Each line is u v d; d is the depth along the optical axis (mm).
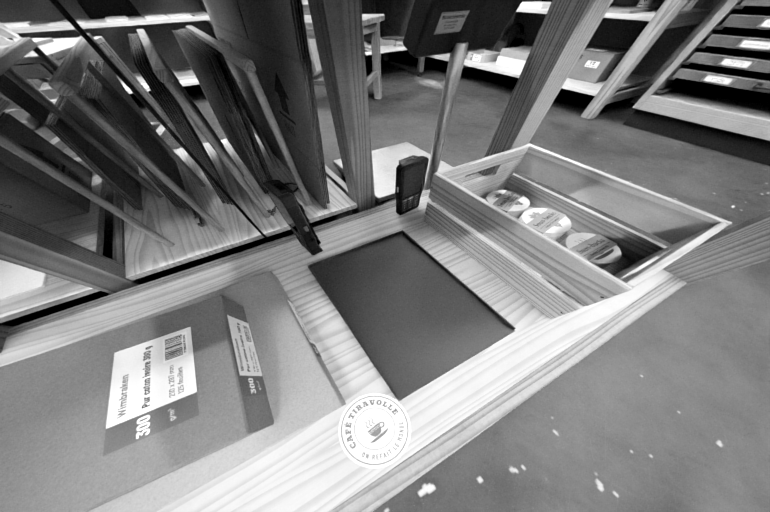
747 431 438
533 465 413
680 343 543
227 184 768
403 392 342
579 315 416
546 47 433
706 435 435
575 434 440
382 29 2061
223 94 493
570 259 318
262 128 842
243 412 251
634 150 1125
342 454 300
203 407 254
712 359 519
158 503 251
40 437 240
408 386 347
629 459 416
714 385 487
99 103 440
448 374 358
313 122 461
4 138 331
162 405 256
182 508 272
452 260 501
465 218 448
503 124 576
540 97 490
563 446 429
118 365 283
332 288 459
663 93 1173
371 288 457
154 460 227
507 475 405
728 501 381
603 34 1542
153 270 551
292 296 451
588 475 404
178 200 660
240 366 288
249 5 434
